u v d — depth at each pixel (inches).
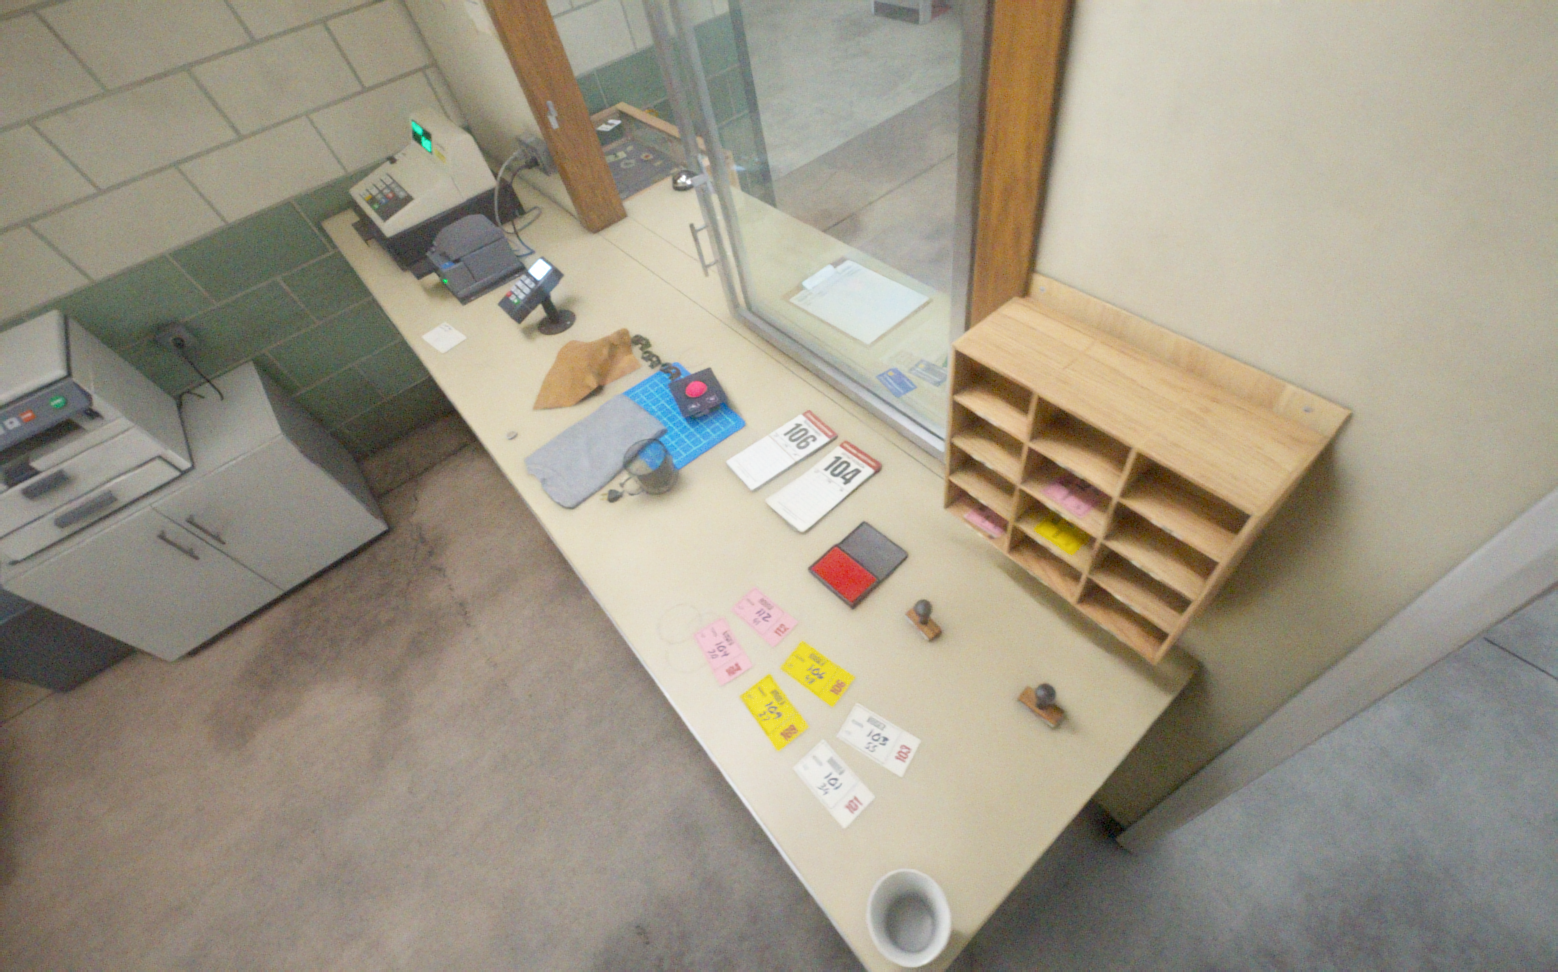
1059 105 24.74
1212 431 24.93
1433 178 17.81
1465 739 65.13
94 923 72.01
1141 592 31.54
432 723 81.26
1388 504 24.04
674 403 57.61
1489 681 68.07
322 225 90.15
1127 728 36.23
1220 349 25.54
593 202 76.20
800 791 36.51
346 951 66.96
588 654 84.25
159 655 87.82
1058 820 33.93
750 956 62.07
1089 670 38.47
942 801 35.22
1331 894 59.06
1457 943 55.88
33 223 74.17
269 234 88.23
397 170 81.39
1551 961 54.41
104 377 76.07
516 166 89.03
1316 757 65.92
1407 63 16.88
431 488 106.95
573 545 49.48
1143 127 22.86
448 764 77.73
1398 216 18.87
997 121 26.67
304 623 93.49
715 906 65.00
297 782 78.90
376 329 103.19
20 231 73.89
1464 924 56.58
